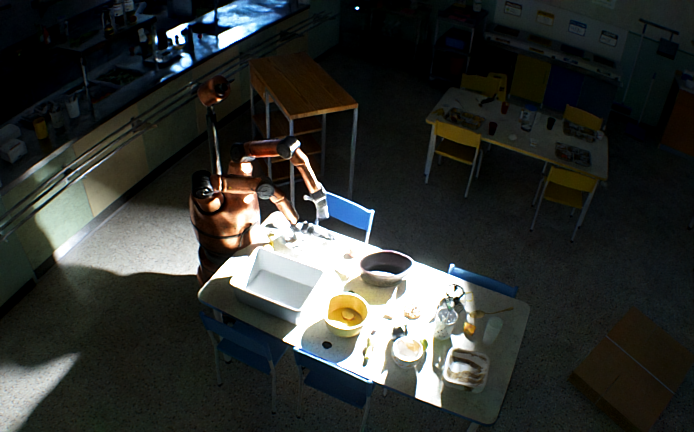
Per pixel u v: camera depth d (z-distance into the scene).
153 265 3.512
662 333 3.044
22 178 2.873
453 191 4.385
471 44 5.416
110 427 2.482
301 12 5.601
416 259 3.712
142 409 2.610
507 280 3.579
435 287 2.643
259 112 5.307
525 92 5.794
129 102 3.646
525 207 4.265
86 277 3.360
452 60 5.797
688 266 3.742
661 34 4.946
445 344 2.356
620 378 2.770
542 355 3.056
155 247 3.656
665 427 2.567
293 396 2.785
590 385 2.743
